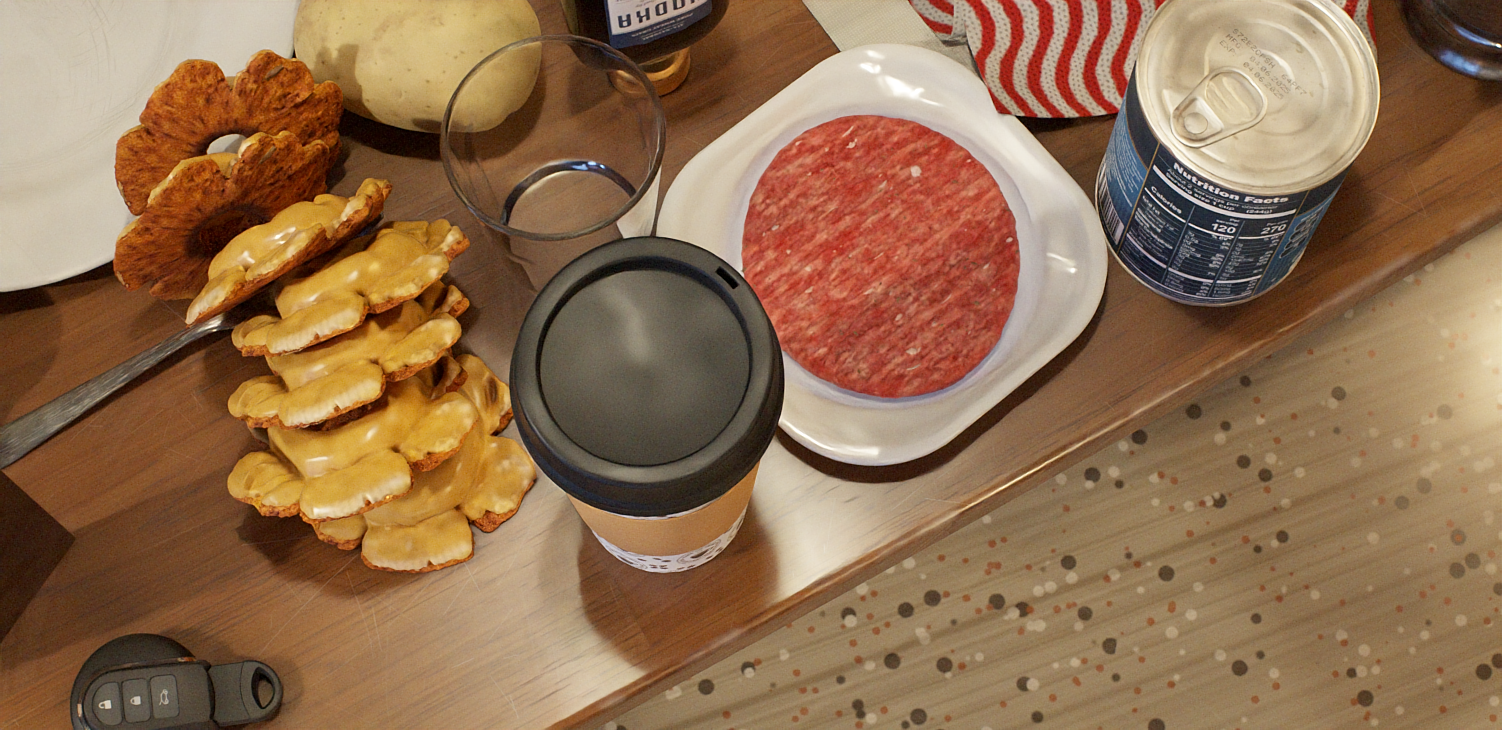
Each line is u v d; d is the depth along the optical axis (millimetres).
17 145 901
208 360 881
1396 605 1607
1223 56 799
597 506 725
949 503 860
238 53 904
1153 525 1629
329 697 838
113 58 913
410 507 843
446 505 846
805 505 861
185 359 882
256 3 911
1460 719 1579
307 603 849
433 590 851
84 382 879
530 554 855
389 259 815
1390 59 920
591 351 724
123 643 828
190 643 845
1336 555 1620
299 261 810
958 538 1627
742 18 927
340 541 853
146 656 825
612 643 844
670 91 914
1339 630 1602
